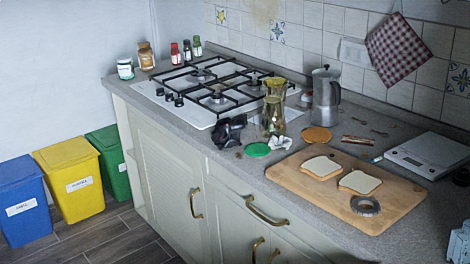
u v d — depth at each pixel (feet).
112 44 8.866
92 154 8.321
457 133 4.611
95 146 8.679
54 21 8.074
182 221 6.530
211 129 5.242
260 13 6.501
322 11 5.556
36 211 8.046
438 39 4.468
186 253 6.821
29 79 8.153
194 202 5.987
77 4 8.210
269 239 4.665
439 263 3.201
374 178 3.996
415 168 4.160
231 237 5.436
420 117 4.900
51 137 8.779
